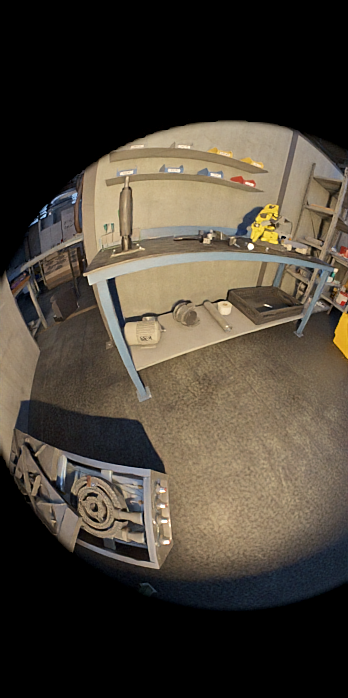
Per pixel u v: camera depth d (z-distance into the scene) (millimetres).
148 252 448
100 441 695
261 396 1091
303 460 826
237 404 1026
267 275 1579
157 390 995
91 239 523
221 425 920
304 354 1455
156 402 941
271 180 722
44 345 1006
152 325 861
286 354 1410
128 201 308
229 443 856
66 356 999
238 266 1317
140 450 734
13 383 449
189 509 586
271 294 1642
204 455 790
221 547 463
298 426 976
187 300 1306
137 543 275
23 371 611
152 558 208
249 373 1205
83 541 145
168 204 638
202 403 993
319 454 856
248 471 763
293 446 883
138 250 463
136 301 1037
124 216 348
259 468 780
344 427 999
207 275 1230
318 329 1824
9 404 354
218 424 921
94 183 247
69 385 850
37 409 627
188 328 1094
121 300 954
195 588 246
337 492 681
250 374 1201
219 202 775
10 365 433
